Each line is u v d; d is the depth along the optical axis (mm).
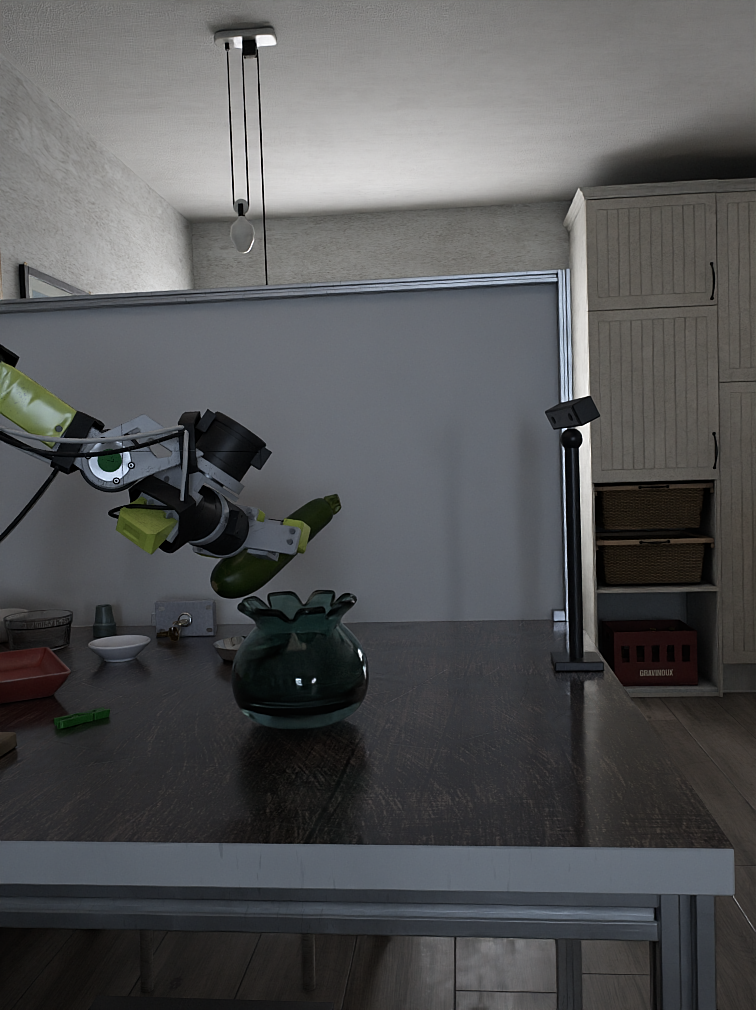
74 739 873
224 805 689
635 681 4268
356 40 2829
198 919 636
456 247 4754
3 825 665
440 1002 1896
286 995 1939
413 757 786
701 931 600
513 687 1014
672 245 4077
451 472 1432
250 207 4616
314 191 4382
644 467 4143
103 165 3657
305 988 1954
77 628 1491
